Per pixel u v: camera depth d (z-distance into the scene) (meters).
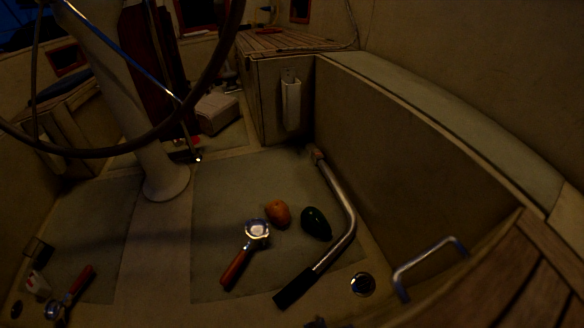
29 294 0.274
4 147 0.399
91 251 0.459
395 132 0.371
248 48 0.824
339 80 0.562
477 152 0.205
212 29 2.021
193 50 1.610
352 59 0.600
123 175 0.774
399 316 0.090
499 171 0.170
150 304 0.360
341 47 0.726
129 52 0.537
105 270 0.416
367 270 0.420
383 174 0.431
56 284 0.335
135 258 0.466
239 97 1.368
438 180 0.270
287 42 0.898
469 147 0.219
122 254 0.470
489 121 0.260
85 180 0.743
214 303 0.380
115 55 0.413
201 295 0.395
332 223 0.555
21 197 0.440
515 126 0.216
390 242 0.415
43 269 0.359
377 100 0.411
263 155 0.845
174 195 0.668
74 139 0.646
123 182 0.736
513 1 0.171
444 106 0.315
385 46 0.596
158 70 0.604
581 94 0.093
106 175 0.774
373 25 0.639
